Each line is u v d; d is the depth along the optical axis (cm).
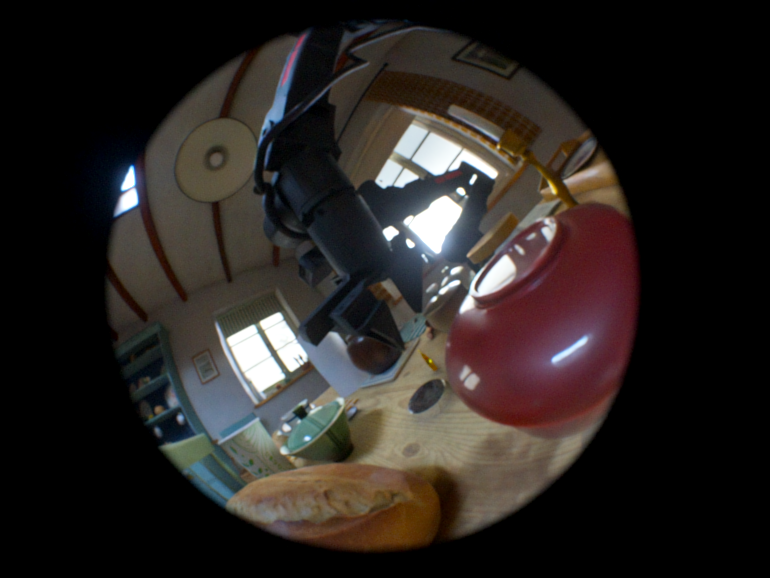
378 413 18.8
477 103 33.1
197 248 87.8
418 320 59.4
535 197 47.3
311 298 193.5
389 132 89.5
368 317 9.5
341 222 10.3
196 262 94.4
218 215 83.0
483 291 5.5
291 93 5.4
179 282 84.2
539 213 23.0
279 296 183.1
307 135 9.3
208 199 34.7
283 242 15.5
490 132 10.8
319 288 205.9
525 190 49.8
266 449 9.6
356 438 15.2
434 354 24.1
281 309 174.5
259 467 6.9
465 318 5.7
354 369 40.3
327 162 9.3
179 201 47.4
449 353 5.5
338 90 63.4
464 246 24.4
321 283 198.2
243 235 126.9
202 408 55.2
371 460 9.6
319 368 39.8
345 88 63.8
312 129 9.1
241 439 8.3
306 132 9.0
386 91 55.0
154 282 52.9
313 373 138.3
